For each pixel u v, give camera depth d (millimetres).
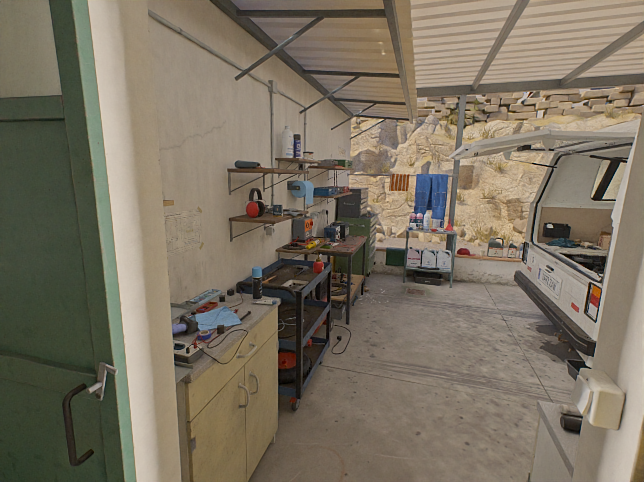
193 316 1447
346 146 5098
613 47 3171
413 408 2292
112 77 678
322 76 3245
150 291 814
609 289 586
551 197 3599
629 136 2154
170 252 1617
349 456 1894
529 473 1091
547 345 3203
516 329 3524
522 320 3750
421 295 4472
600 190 3460
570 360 2758
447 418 2206
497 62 3767
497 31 2980
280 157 2777
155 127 792
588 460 616
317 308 2758
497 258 4915
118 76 690
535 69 3999
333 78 3268
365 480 1749
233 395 1425
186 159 1680
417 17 2773
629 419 513
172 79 1553
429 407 2306
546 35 3058
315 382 2554
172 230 1619
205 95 1788
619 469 530
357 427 2110
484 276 5022
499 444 2006
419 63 3823
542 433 1012
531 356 2998
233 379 1414
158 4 1448
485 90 4602
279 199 2820
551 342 3264
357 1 1723
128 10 703
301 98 3140
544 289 3132
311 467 1819
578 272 2580
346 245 3718
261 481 1733
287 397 2378
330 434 2049
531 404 2366
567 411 988
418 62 3790
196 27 1686
